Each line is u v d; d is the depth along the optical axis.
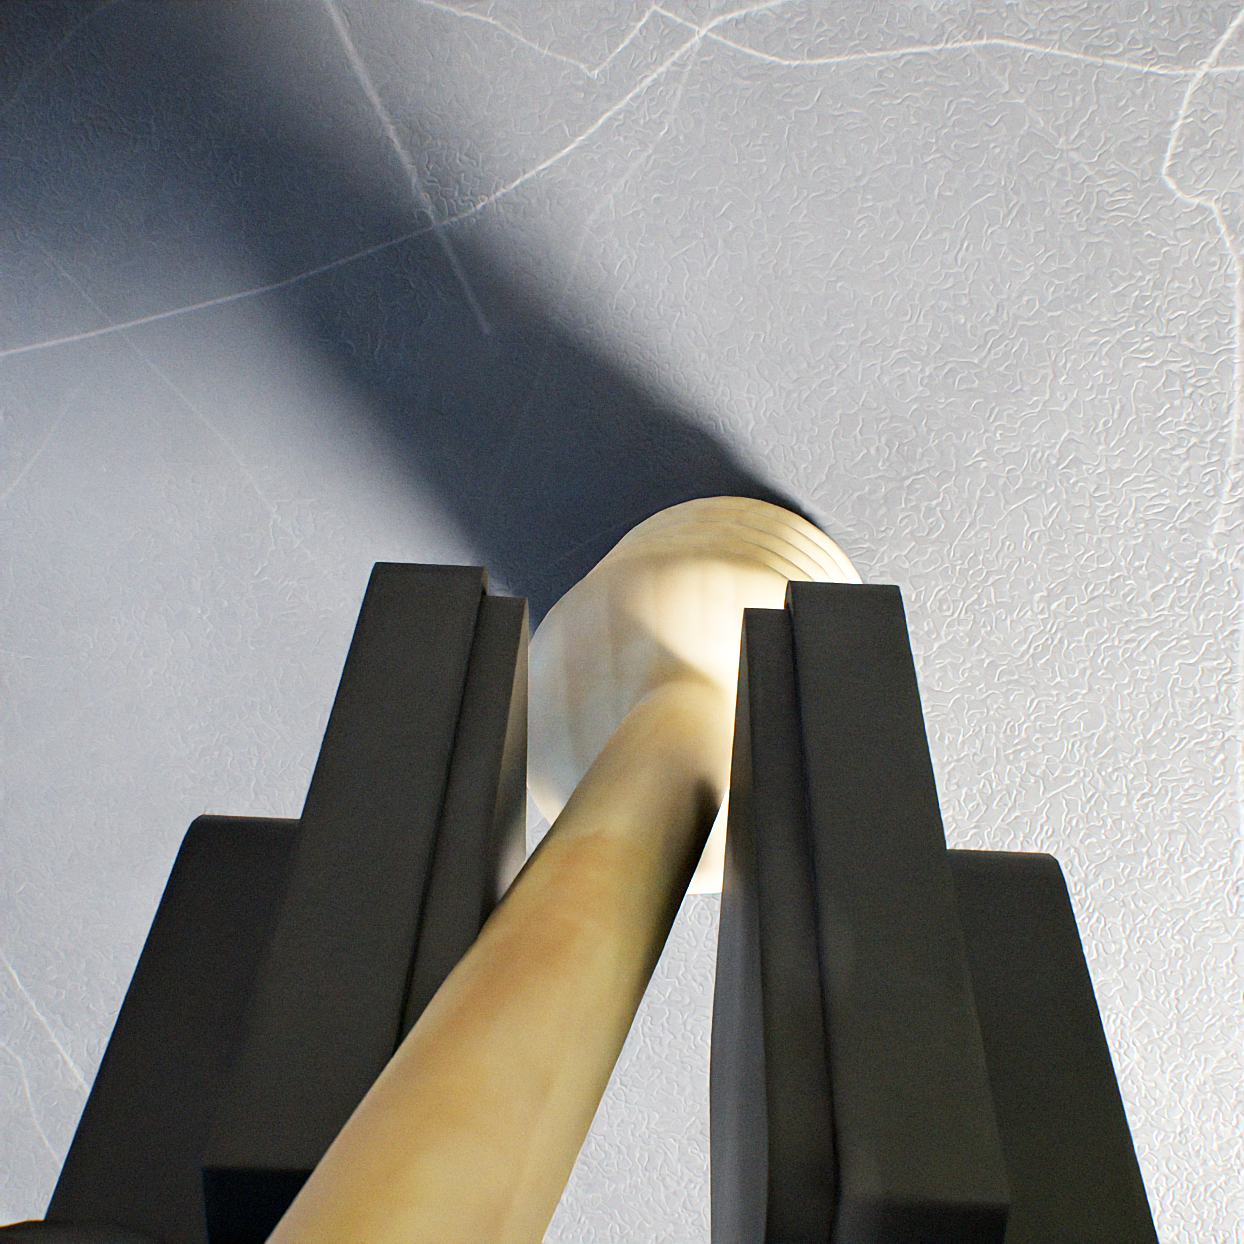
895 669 0.084
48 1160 0.154
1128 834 0.136
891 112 0.129
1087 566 0.133
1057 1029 0.077
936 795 0.076
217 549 0.141
